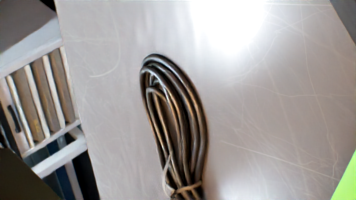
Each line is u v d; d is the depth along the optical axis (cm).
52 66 226.0
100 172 41.8
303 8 15.4
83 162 368.4
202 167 26.5
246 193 24.2
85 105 36.1
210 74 21.5
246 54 18.9
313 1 14.9
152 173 32.5
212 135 24.0
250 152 22.1
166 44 23.1
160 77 24.0
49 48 216.9
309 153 18.8
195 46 21.3
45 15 234.2
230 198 25.8
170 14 21.5
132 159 34.1
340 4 6.0
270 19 16.9
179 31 21.7
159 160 27.8
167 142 26.9
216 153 24.5
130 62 26.9
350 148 16.9
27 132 233.3
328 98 16.6
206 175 26.6
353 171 15.8
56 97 235.3
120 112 31.5
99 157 39.8
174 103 24.1
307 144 18.7
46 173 272.0
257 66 18.7
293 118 18.6
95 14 27.3
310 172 19.4
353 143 16.6
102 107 33.6
